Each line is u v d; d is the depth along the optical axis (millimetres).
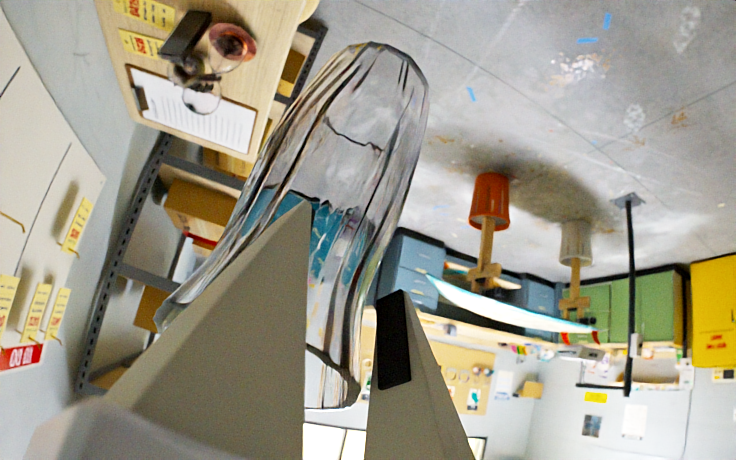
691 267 2867
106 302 944
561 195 2474
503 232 3361
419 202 3159
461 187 2737
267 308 54
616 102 1508
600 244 3090
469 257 4293
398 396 88
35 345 562
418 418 80
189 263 3065
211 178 1186
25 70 343
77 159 595
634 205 2298
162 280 1039
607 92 1472
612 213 2507
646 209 2307
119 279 1158
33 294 533
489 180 2409
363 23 1495
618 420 3378
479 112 1893
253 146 856
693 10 907
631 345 1874
